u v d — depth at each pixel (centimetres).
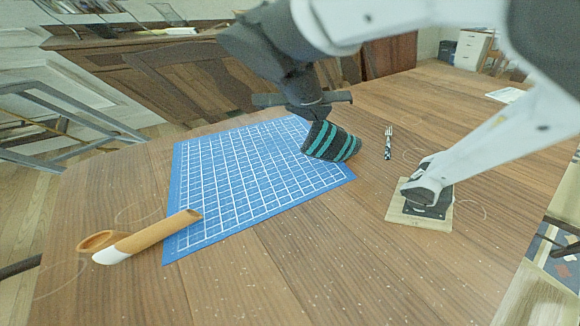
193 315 25.8
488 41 290.7
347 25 12.1
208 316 25.8
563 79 7.9
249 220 36.5
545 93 10.2
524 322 44.2
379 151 54.1
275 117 67.8
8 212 105.0
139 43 116.8
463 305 27.3
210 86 153.3
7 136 117.9
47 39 109.8
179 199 39.9
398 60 284.2
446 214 37.2
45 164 94.6
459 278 29.9
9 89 83.0
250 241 33.7
